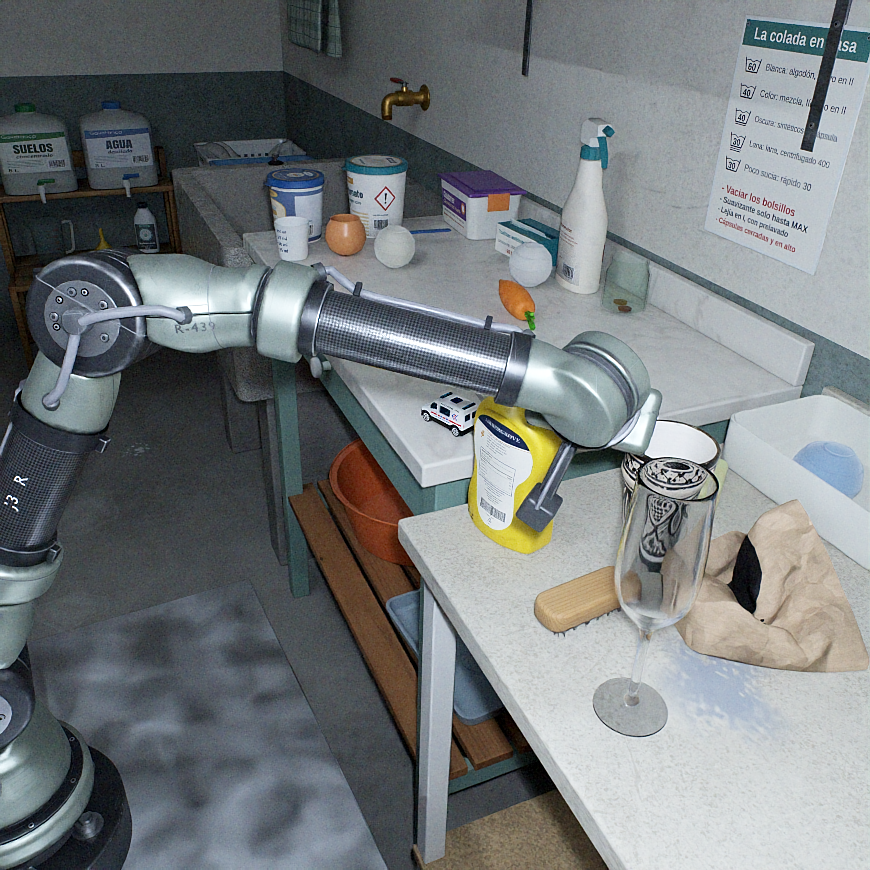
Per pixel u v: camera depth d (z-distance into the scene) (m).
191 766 0.803
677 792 0.581
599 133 1.229
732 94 1.100
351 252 1.464
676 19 1.179
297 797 0.777
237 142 3.151
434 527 0.840
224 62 3.037
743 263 1.146
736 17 1.078
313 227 1.525
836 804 0.576
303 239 1.433
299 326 0.494
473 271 1.429
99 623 0.967
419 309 0.522
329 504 1.819
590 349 0.504
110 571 2.050
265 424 1.902
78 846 0.681
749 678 0.675
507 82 1.639
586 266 1.322
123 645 0.938
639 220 1.338
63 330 0.491
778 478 0.880
